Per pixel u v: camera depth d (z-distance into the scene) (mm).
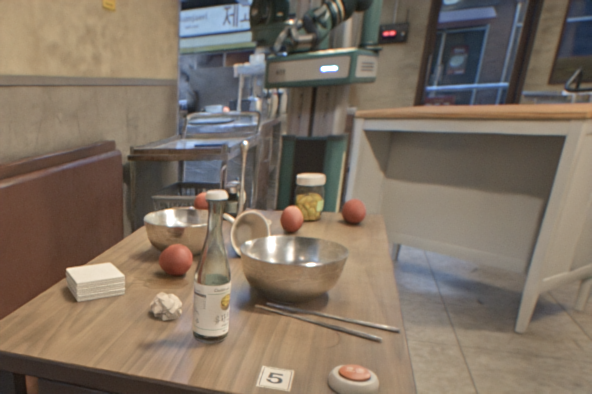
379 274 1068
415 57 5566
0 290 1462
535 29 5080
